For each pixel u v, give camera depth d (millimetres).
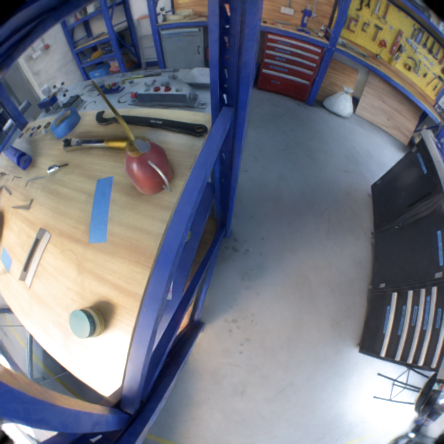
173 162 380
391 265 938
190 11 1148
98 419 79
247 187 1413
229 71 306
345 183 1464
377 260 1112
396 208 991
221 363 1006
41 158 404
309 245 1273
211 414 859
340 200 1403
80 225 330
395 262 904
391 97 1427
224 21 194
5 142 414
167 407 863
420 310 540
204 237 1114
